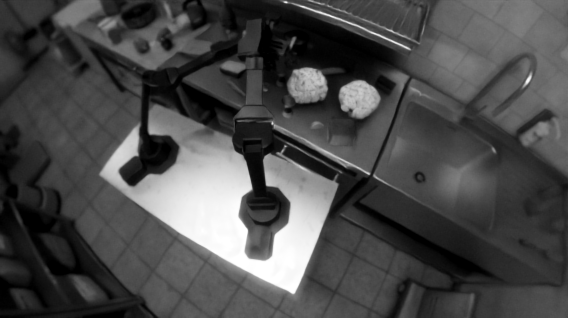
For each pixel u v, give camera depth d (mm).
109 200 1550
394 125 926
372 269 1452
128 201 1564
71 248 1207
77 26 1313
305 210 865
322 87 867
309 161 1083
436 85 975
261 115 524
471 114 916
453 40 763
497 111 636
